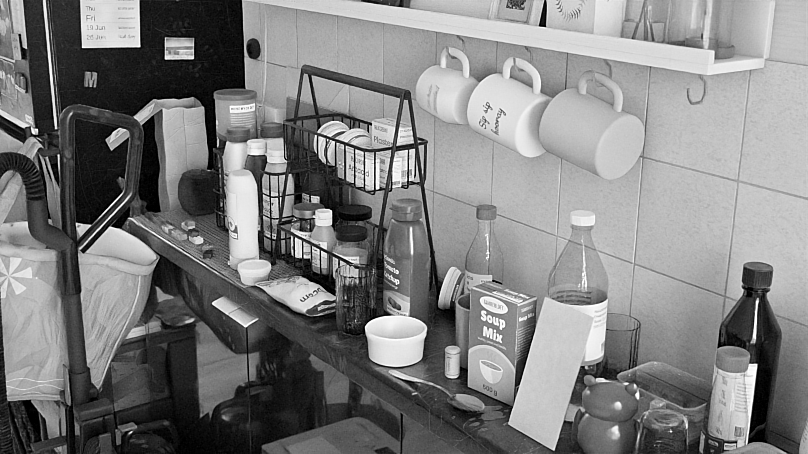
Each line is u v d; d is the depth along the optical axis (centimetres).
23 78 247.1
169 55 263.4
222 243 203.4
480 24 146.1
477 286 139.6
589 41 129.6
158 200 272.0
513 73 158.0
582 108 135.7
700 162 132.0
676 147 134.8
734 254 130.1
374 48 187.4
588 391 120.8
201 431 212.1
